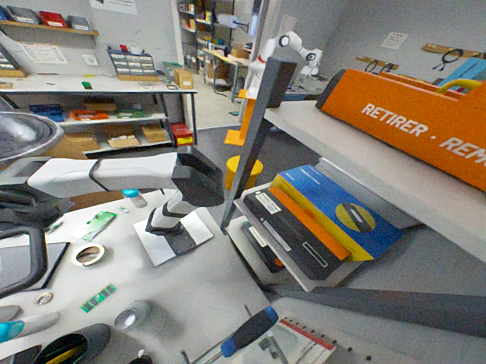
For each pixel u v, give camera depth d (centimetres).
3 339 27.6
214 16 346.6
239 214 161.7
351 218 36.9
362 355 15.6
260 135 25.9
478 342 13.6
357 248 33.1
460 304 13.7
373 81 17.7
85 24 125.2
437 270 24.7
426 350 15.0
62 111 151.5
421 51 173.8
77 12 119.9
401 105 16.6
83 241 50.1
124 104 182.5
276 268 56.3
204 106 334.5
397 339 17.5
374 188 14.7
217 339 39.6
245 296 46.8
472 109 13.3
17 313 37.4
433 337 15.8
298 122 19.7
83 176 22.3
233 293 46.8
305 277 34.4
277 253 37.2
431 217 12.3
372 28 195.8
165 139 203.6
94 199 114.2
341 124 21.6
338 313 27.1
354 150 16.8
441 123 15.0
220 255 53.7
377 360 14.4
